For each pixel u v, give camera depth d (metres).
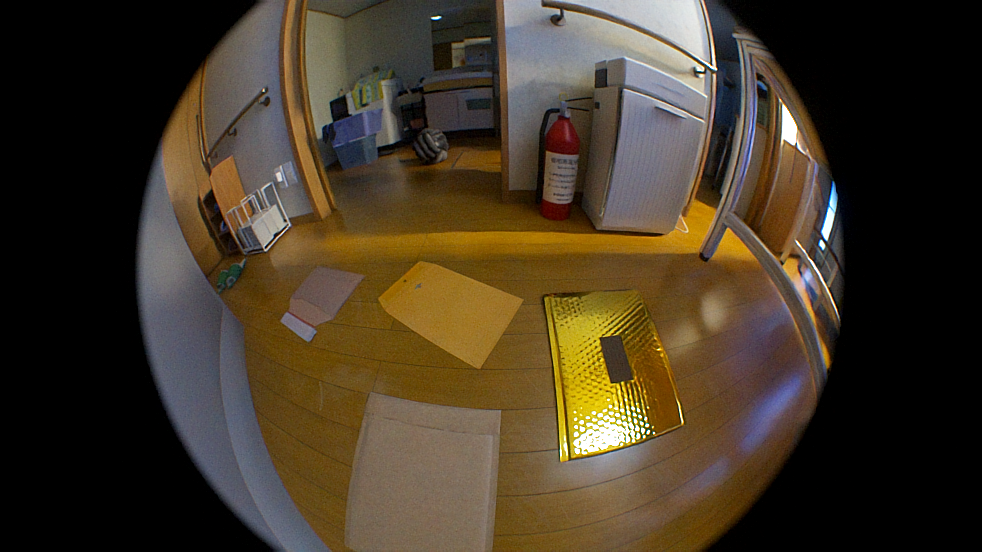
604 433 0.256
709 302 0.426
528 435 0.280
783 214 0.452
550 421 0.294
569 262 0.581
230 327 0.314
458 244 0.661
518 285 0.526
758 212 0.694
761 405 0.145
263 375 0.304
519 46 0.451
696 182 0.677
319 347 0.393
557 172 0.631
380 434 0.264
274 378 0.308
